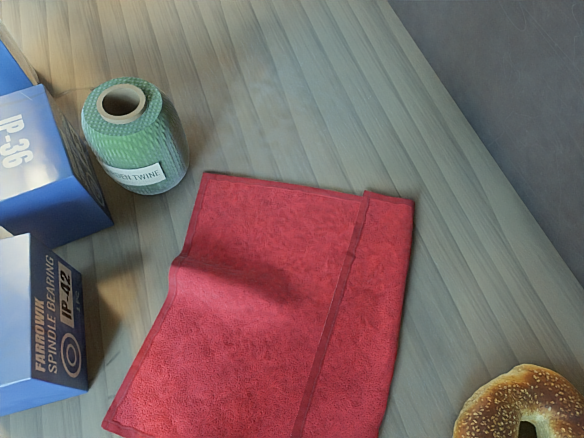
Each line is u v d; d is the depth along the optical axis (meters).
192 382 0.304
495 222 0.368
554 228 0.352
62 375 0.271
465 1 0.369
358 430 0.290
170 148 0.326
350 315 0.325
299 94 0.426
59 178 0.291
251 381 0.305
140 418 0.294
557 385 0.290
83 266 0.344
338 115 0.416
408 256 0.343
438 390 0.308
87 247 0.351
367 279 0.338
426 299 0.337
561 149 0.321
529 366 0.302
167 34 0.458
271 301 0.319
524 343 0.324
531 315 0.333
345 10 0.480
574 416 0.280
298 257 0.347
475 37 0.371
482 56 0.370
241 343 0.317
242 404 0.299
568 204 0.331
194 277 0.318
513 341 0.324
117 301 0.332
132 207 0.368
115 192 0.374
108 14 0.469
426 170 0.390
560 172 0.329
